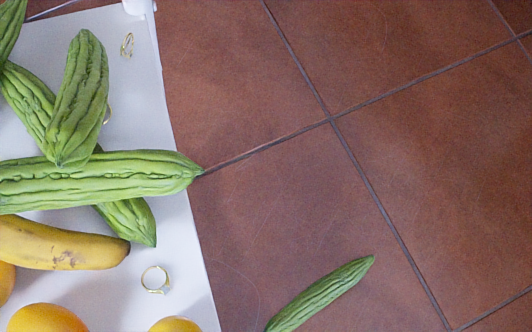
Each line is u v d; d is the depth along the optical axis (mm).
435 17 1214
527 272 1050
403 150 1114
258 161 1091
